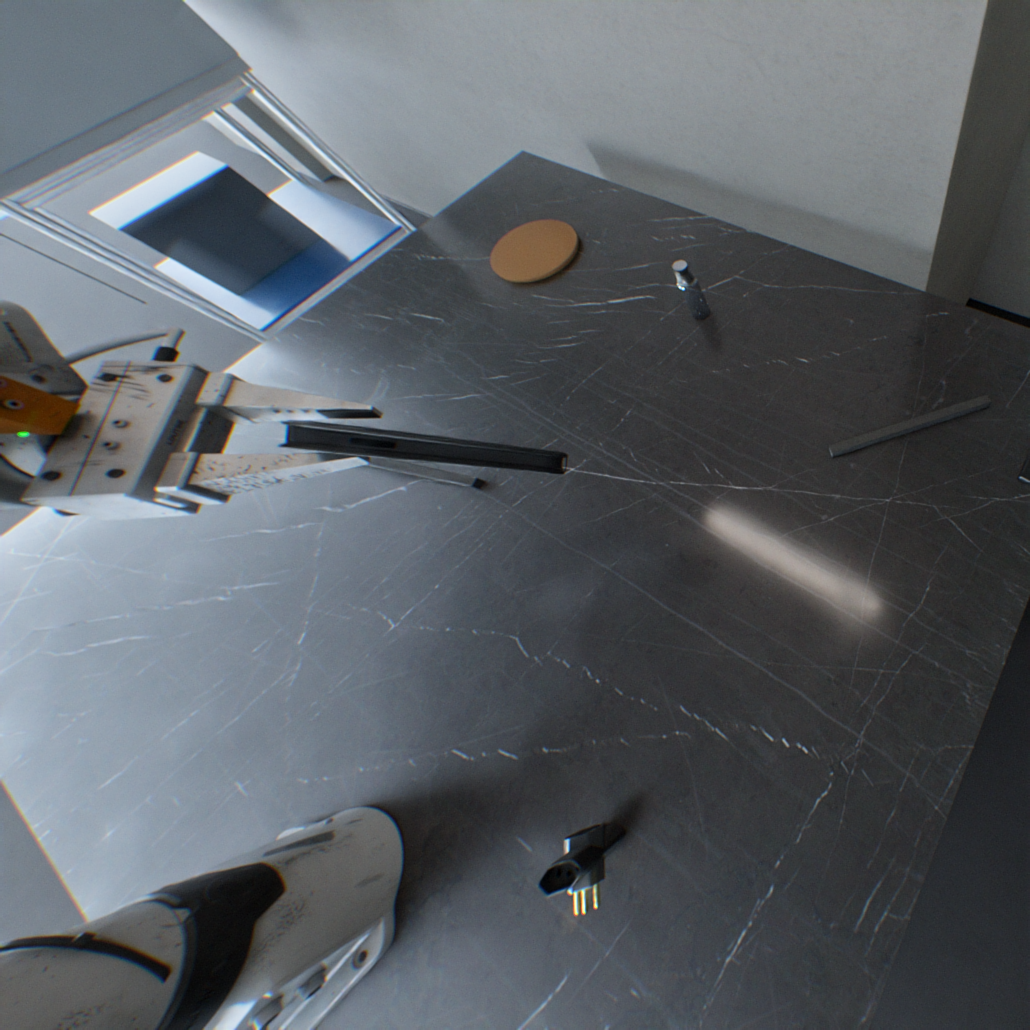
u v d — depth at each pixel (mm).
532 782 446
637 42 713
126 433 249
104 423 248
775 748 447
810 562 527
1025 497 546
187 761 473
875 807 421
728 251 772
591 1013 372
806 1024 362
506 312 739
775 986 373
